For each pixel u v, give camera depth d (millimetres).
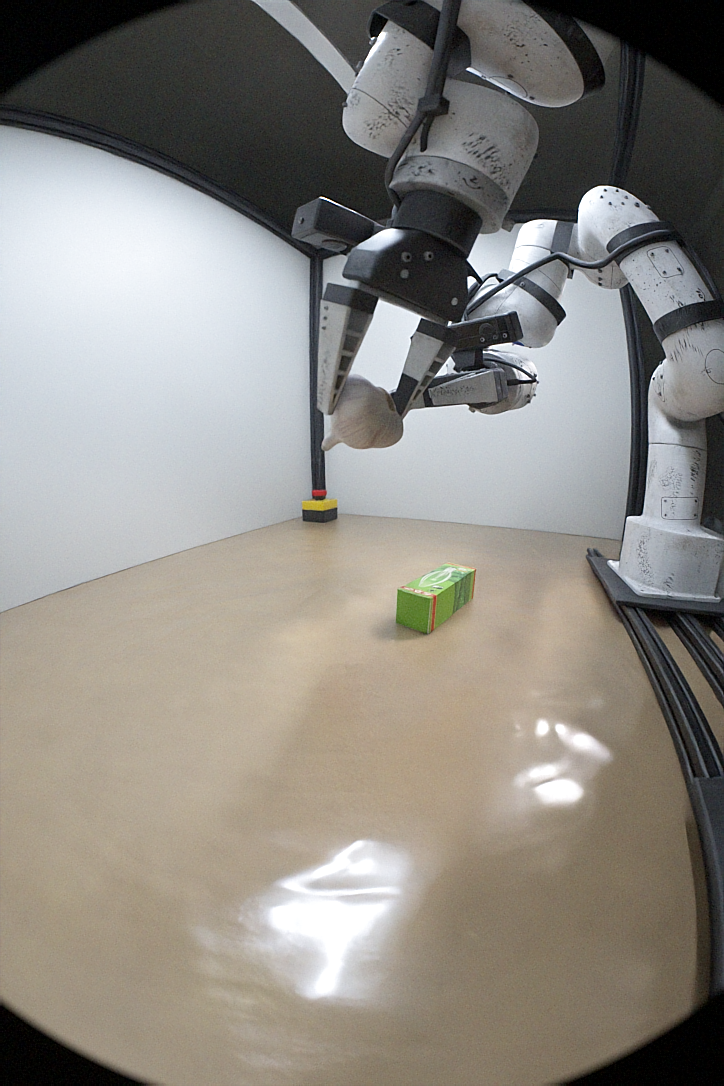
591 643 257
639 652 221
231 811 125
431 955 58
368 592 402
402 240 134
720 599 237
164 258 410
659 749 127
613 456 596
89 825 95
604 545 589
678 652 213
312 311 814
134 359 434
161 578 450
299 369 831
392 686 229
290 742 176
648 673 193
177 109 421
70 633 275
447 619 327
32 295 242
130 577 451
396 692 222
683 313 150
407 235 134
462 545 606
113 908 59
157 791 128
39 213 177
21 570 325
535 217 471
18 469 306
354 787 145
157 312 442
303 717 198
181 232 413
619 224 149
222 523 683
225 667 249
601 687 197
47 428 334
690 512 256
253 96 458
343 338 169
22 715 150
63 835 83
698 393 177
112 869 77
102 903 59
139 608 347
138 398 461
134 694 203
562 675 220
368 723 192
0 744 118
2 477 285
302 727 189
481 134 79
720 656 164
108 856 83
